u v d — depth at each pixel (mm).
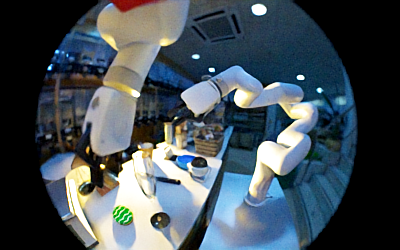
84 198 203
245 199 395
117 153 165
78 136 681
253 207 345
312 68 1341
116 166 162
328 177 549
